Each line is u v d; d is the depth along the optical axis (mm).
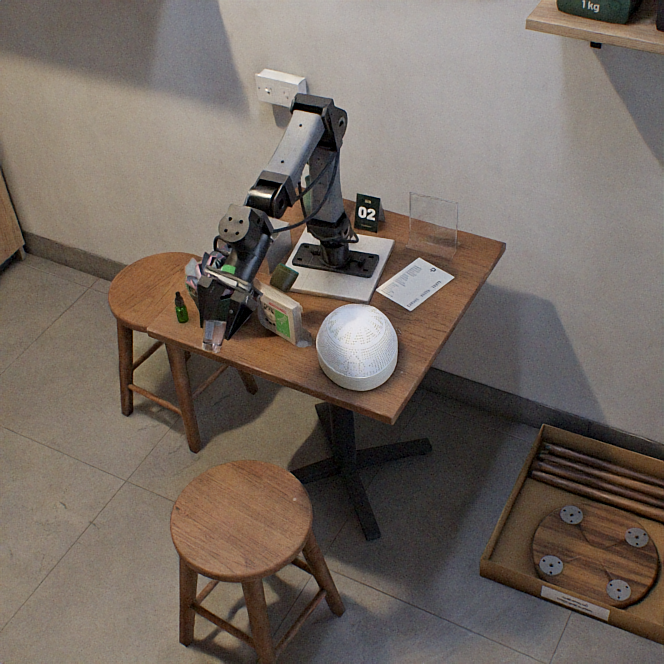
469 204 2489
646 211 2255
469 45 2208
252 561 2096
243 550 2116
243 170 2803
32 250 3576
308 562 2336
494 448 2837
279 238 2378
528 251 2492
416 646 2424
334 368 2093
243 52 2534
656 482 2683
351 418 2637
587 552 2545
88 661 2454
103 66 2813
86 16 2722
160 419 2997
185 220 3065
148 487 2819
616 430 2727
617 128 2160
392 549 2623
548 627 2437
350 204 2559
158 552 2664
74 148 3106
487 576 2534
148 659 2447
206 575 2097
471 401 2941
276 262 2398
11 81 3050
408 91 2364
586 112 2172
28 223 3492
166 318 2302
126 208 3169
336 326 2099
